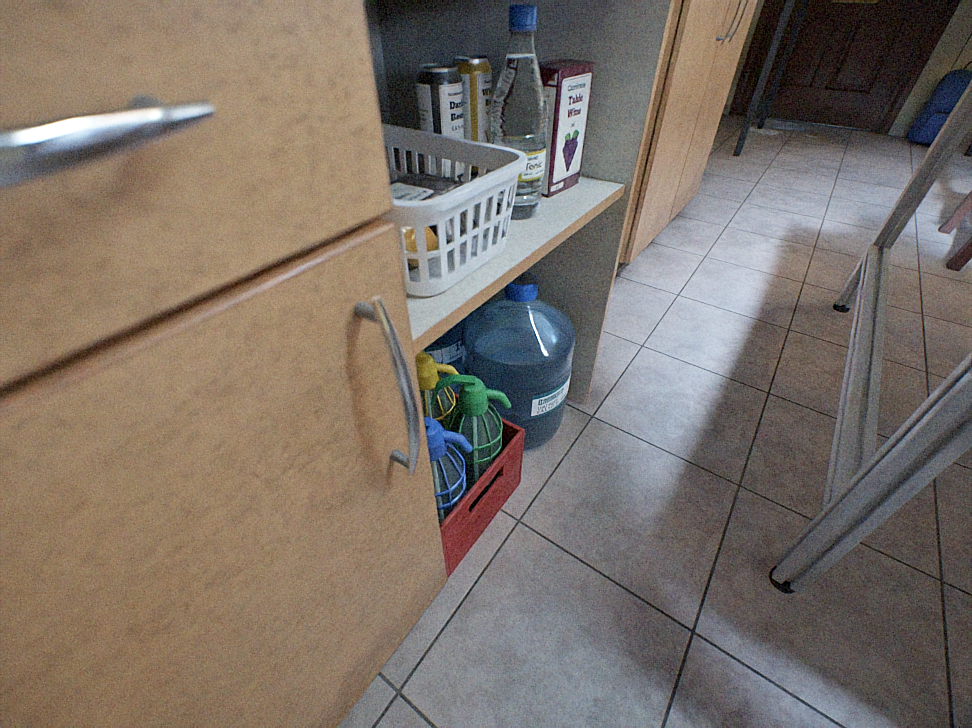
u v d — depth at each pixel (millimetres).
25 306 158
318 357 281
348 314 288
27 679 208
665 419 1038
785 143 2817
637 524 837
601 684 646
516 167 457
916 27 2666
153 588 246
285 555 329
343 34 214
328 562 379
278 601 343
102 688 244
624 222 767
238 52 181
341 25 212
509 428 809
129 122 139
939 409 466
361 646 500
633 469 932
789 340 1268
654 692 639
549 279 926
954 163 2507
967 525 836
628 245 1408
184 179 183
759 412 1055
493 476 750
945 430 481
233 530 278
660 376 1152
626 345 1250
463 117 638
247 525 286
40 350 166
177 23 162
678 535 821
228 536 276
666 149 1292
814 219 1914
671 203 1606
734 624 707
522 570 772
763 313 1371
